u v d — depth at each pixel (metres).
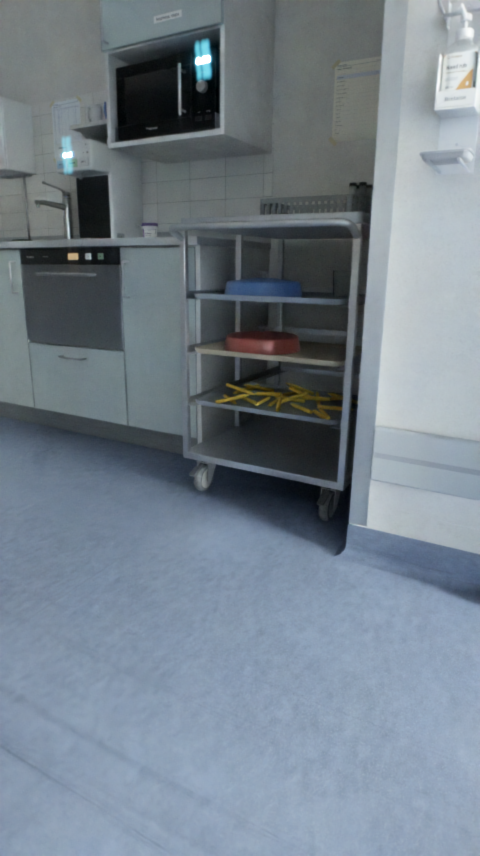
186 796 0.836
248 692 1.049
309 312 2.482
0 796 0.829
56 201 3.052
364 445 1.448
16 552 1.551
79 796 0.833
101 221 2.599
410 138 1.212
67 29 2.742
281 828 0.788
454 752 0.916
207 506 1.865
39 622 1.248
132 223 2.694
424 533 1.427
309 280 2.444
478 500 1.337
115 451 2.404
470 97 1.071
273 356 1.690
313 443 2.045
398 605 1.325
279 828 0.788
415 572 1.454
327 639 1.202
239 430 2.197
